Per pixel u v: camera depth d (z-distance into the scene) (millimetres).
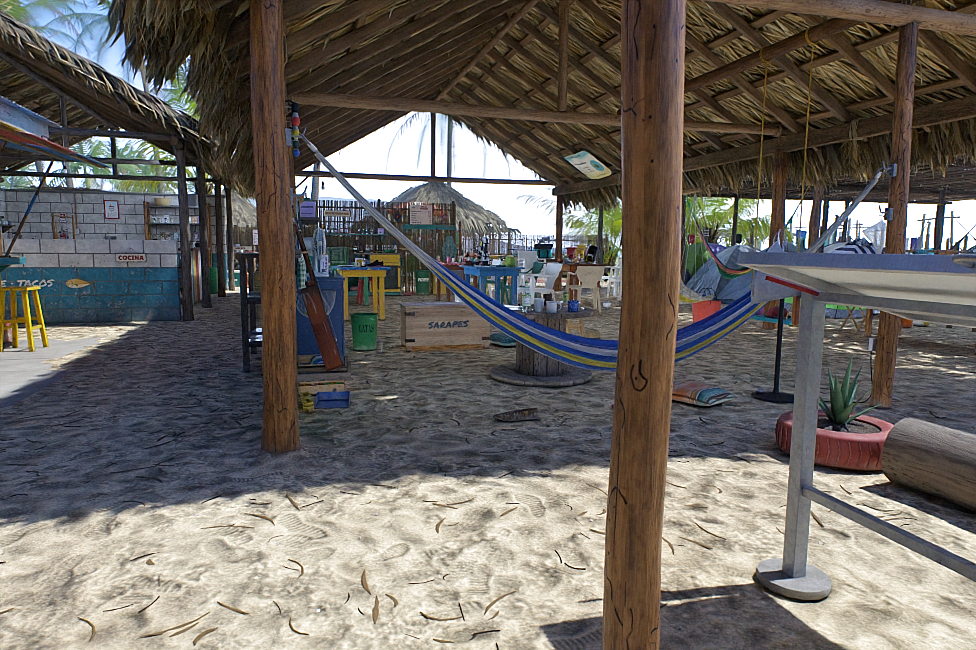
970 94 6015
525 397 4537
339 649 1689
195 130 8224
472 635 1756
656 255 1158
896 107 4106
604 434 3655
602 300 13004
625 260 1196
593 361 3647
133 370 5377
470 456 3264
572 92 9967
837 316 9977
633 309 1187
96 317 8533
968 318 1483
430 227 14125
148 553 2204
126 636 1739
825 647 1714
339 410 4141
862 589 2019
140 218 14010
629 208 1172
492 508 2615
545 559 2189
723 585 2031
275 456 3150
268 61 2975
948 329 8721
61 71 8795
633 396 1200
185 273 8776
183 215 8681
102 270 8484
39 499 2655
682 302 6689
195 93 4475
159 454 3252
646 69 1113
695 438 3609
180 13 3448
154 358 5954
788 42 4975
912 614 1883
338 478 2930
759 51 5294
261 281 3121
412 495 2737
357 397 4509
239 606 1883
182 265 8761
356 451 3311
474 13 7320
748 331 8308
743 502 2692
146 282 8649
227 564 2129
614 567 1253
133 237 14016
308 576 2065
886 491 2837
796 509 1990
